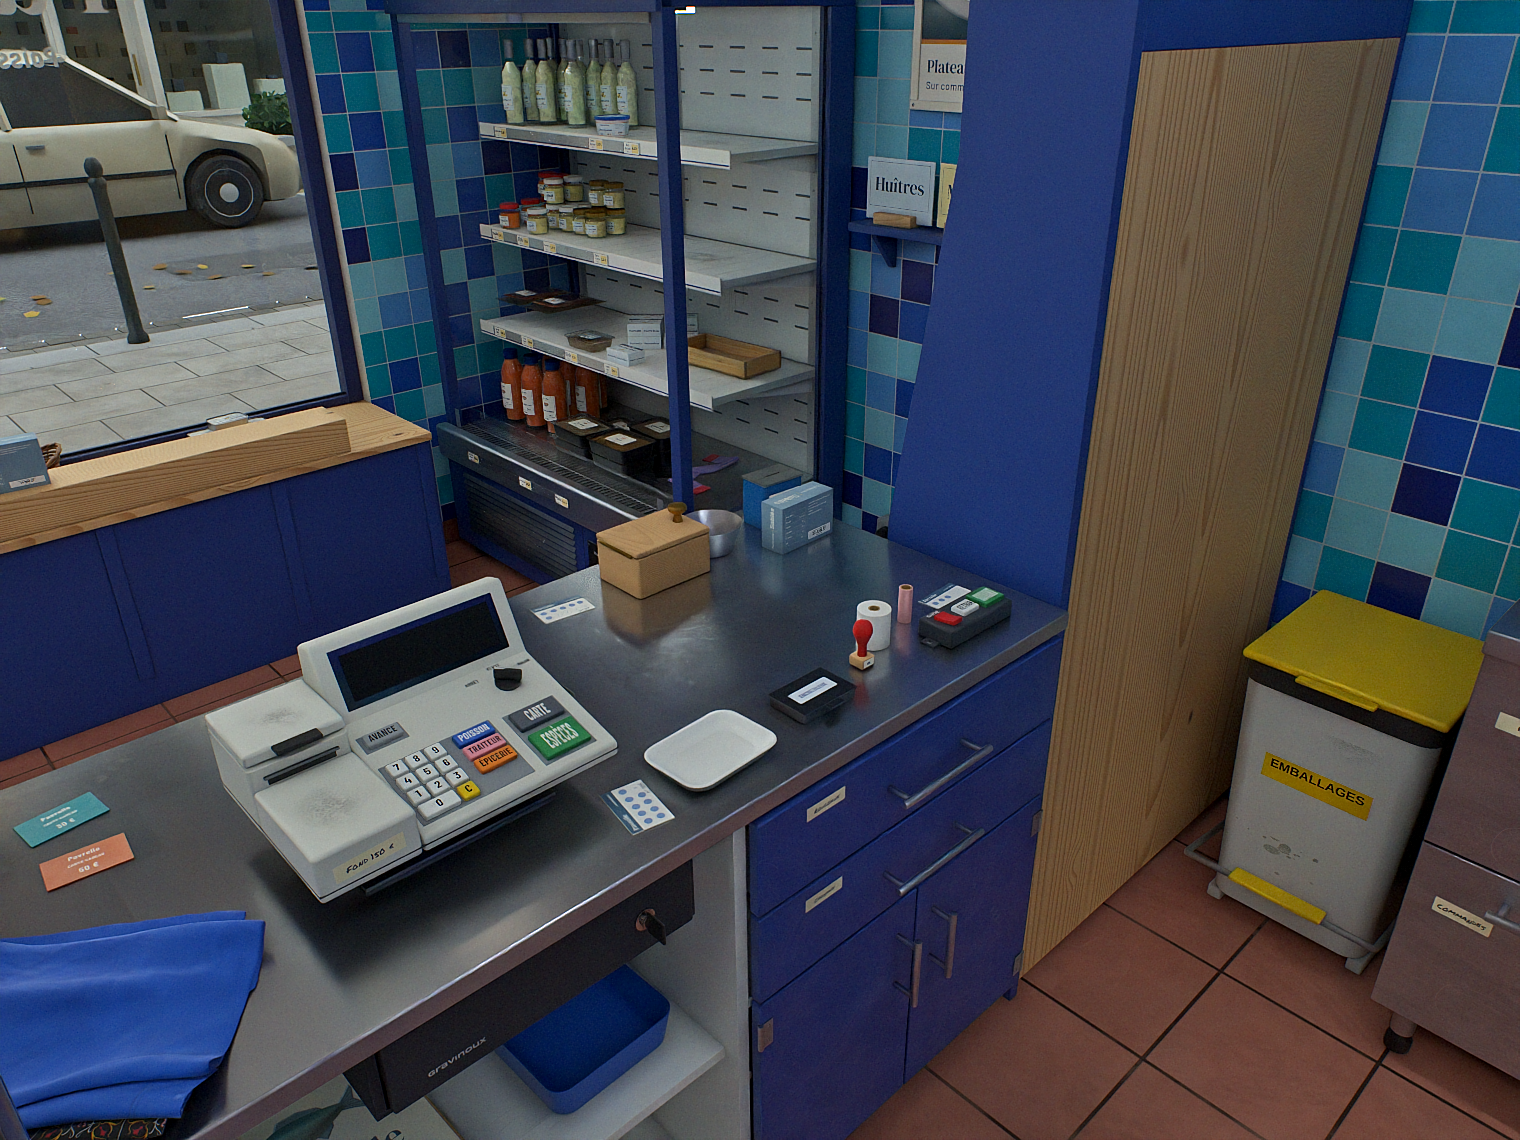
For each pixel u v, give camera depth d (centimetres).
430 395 379.3
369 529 337.9
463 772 121.6
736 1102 155.1
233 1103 95.5
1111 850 227.1
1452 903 181.0
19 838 126.6
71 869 121.6
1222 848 234.4
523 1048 152.3
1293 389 214.0
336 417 321.4
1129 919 234.6
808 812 139.1
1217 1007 213.8
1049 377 164.5
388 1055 106.0
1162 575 199.9
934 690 152.6
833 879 148.5
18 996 101.5
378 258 351.5
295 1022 103.2
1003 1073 201.0
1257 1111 193.6
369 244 348.1
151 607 300.8
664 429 343.9
